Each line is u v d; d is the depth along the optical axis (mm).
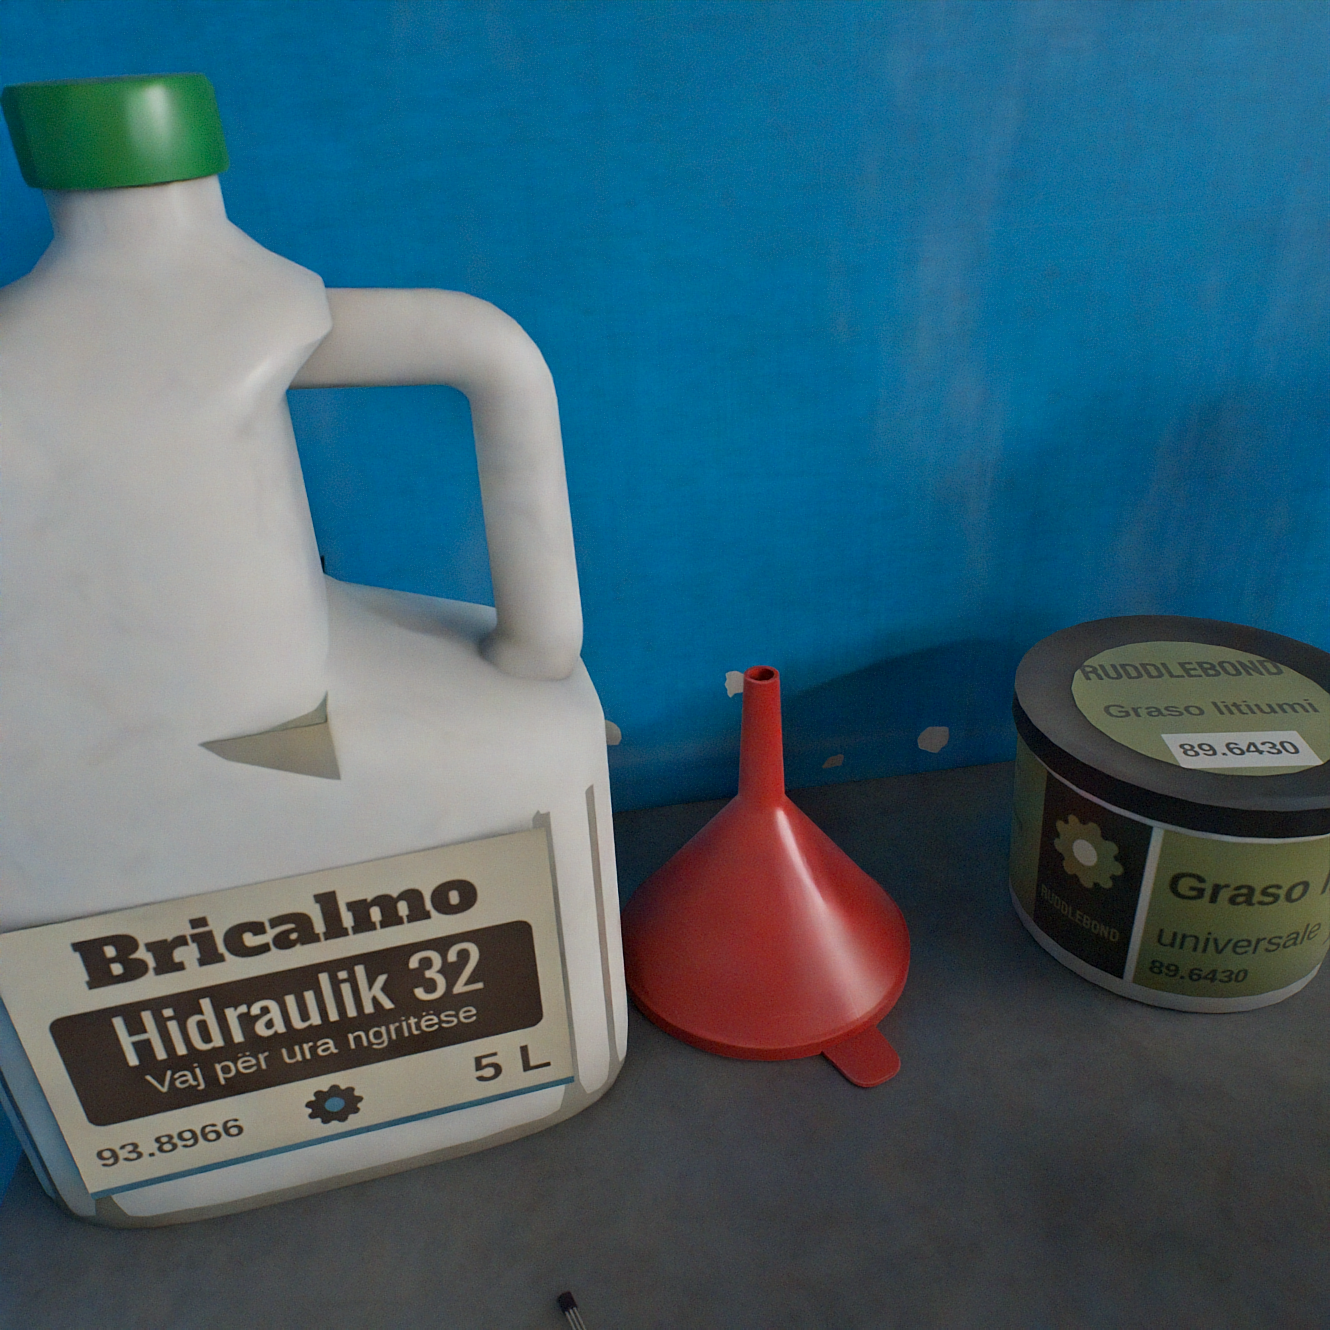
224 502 258
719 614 499
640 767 531
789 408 458
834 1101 388
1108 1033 409
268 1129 341
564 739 322
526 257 415
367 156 391
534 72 387
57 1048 308
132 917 295
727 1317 326
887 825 517
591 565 478
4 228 384
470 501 456
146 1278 344
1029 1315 323
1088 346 466
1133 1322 320
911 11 396
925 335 453
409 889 313
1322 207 453
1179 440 493
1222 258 456
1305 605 546
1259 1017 412
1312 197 450
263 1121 339
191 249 260
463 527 461
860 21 395
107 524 248
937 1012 420
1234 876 378
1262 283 464
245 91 376
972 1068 398
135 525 250
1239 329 472
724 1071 401
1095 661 446
